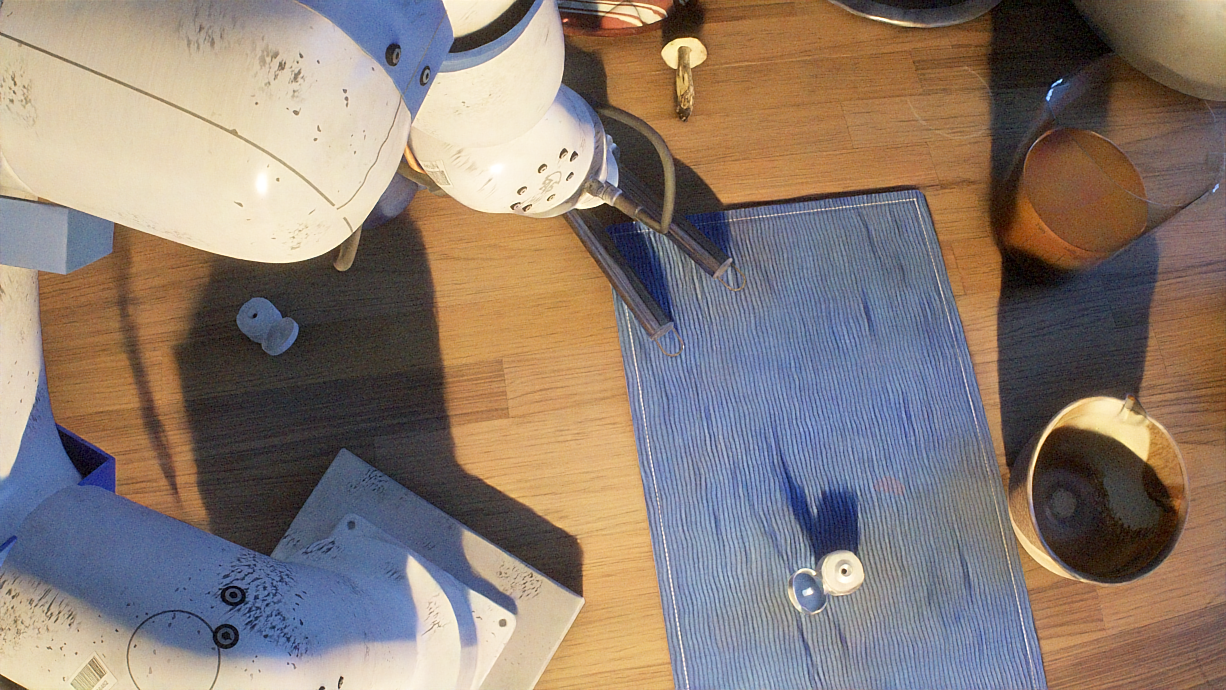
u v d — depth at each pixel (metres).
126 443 0.577
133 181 0.180
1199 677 0.545
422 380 0.598
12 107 0.176
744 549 0.566
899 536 0.571
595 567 0.562
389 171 0.213
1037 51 0.702
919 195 0.651
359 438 0.584
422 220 0.635
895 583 0.561
